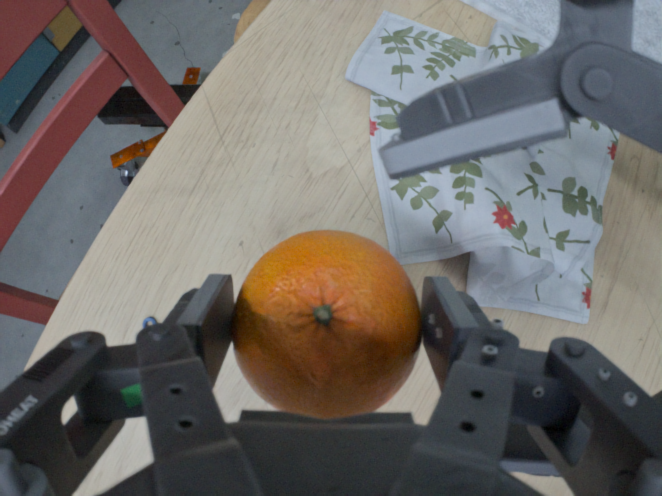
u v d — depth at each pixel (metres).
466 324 0.104
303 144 0.304
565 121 0.066
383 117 0.304
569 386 0.082
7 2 0.295
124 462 0.259
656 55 0.305
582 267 0.270
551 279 0.270
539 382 0.089
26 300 0.490
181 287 0.285
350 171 0.297
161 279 0.287
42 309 0.523
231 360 0.272
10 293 0.463
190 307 0.112
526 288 0.268
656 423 0.063
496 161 0.274
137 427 0.264
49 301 0.549
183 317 0.106
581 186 0.268
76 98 0.423
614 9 0.053
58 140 0.432
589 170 0.285
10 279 1.084
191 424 0.063
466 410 0.065
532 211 0.261
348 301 0.123
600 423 0.071
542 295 0.268
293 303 0.123
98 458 0.085
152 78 0.496
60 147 0.439
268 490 0.056
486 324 0.112
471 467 0.050
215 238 0.292
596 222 0.265
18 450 0.060
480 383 0.071
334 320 0.122
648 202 0.279
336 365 0.115
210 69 1.196
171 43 1.233
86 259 0.295
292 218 0.292
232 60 0.326
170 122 0.569
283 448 0.065
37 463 0.065
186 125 0.315
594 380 0.077
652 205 0.278
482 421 0.062
